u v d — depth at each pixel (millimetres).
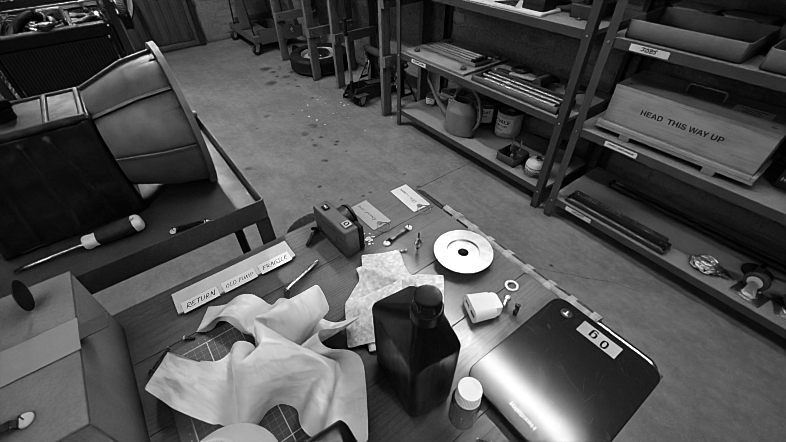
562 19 1490
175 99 670
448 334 388
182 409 468
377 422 482
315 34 3023
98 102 648
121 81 656
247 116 2797
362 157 2343
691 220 1663
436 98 2337
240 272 670
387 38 2404
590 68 1842
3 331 429
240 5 3740
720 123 1215
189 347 563
